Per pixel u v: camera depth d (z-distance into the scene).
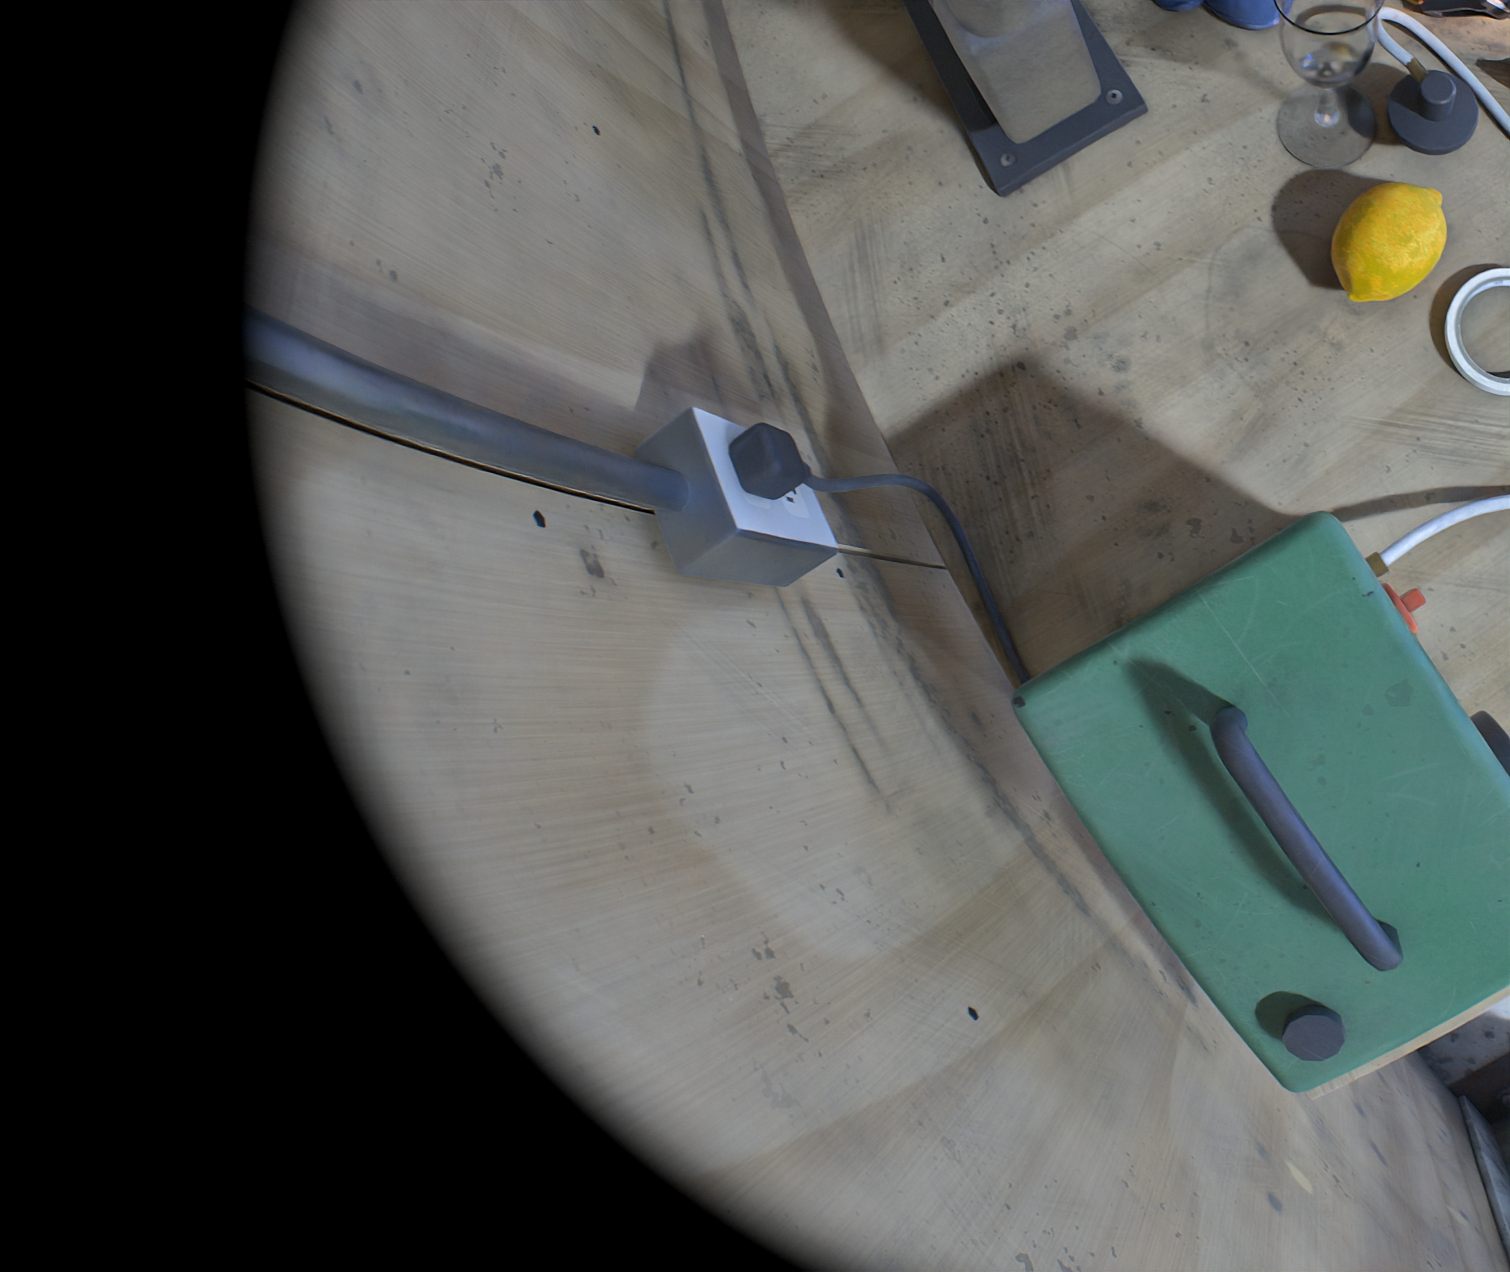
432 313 0.292
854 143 0.793
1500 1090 1.238
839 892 0.380
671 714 0.345
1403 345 0.737
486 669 0.236
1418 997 0.412
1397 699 0.459
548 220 0.440
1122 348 0.738
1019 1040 0.421
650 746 0.315
